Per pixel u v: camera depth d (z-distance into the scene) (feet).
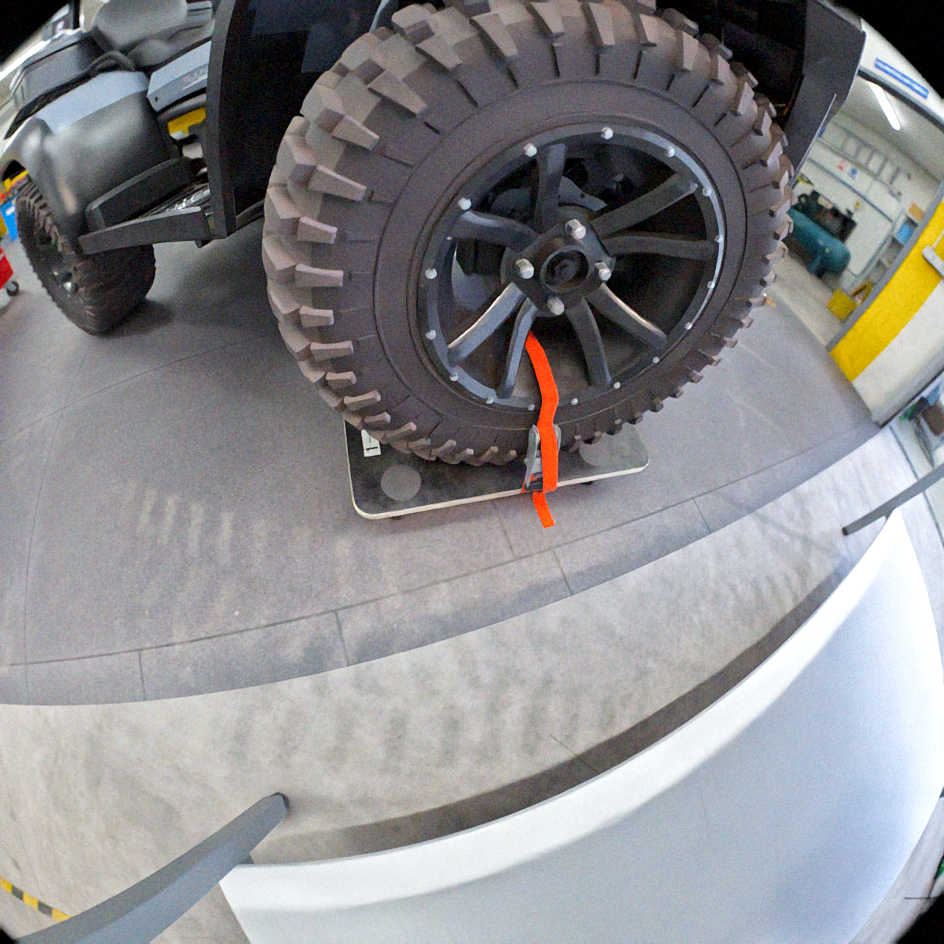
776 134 0.501
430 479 2.037
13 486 1.878
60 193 1.067
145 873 0.905
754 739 1.104
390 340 1.147
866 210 5.617
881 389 3.947
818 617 1.408
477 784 1.588
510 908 0.772
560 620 2.058
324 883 0.765
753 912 0.601
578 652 1.977
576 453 2.239
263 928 0.597
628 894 0.786
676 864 0.841
